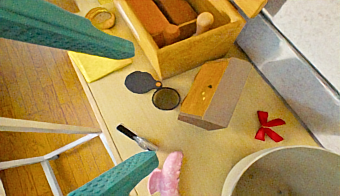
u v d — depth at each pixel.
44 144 1.091
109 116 0.329
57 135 1.107
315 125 0.289
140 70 0.358
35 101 1.184
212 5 0.296
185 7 0.343
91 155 1.063
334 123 0.255
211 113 0.214
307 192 0.257
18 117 1.151
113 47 0.095
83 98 1.182
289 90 0.302
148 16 0.339
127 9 0.268
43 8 0.063
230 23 0.253
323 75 0.245
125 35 0.387
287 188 0.278
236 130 0.314
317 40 0.216
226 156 0.301
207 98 0.231
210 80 0.246
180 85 0.345
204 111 0.222
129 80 0.342
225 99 0.219
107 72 0.351
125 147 0.310
